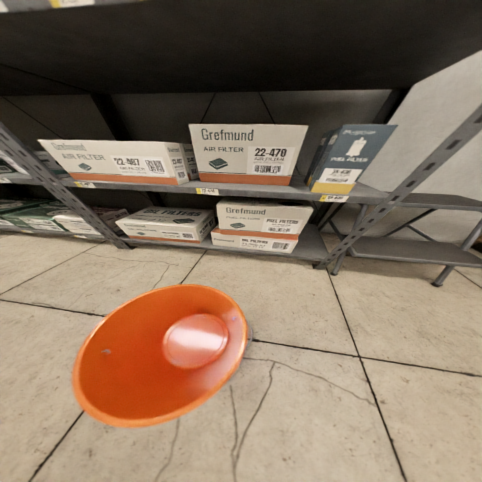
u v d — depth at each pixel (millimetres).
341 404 345
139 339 364
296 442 299
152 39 277
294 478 266
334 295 607
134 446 291
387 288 644
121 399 220
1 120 736
